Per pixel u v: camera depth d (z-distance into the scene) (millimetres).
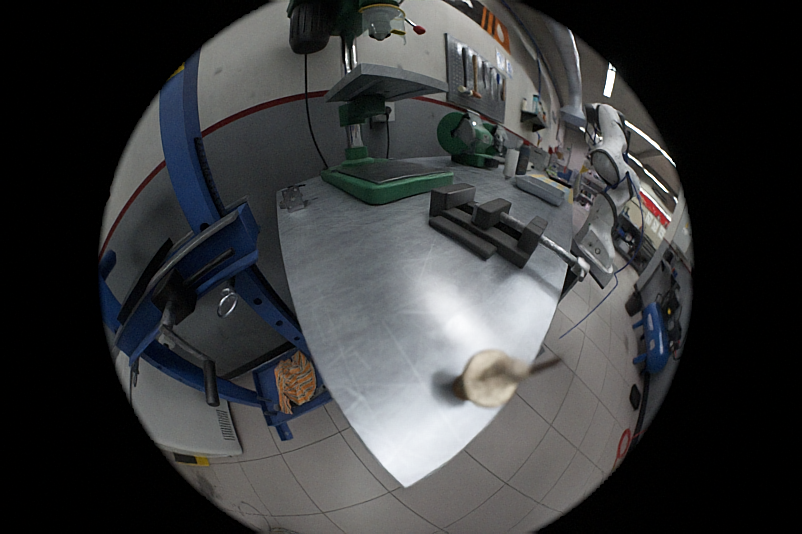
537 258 160
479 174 466
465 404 73
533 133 1247
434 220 201
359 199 286
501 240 158
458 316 117
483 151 576
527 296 124
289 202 259
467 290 134
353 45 148
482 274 146
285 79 205
